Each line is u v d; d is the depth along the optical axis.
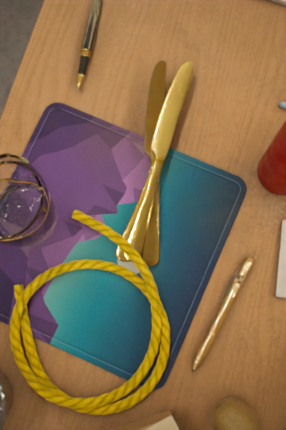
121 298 0.608
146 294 0.599
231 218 0.621
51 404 0.593
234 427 0.539
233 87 0.650
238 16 0.666
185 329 0.601
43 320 0.606
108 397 0.579
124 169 0.634
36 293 0.612
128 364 0.596
